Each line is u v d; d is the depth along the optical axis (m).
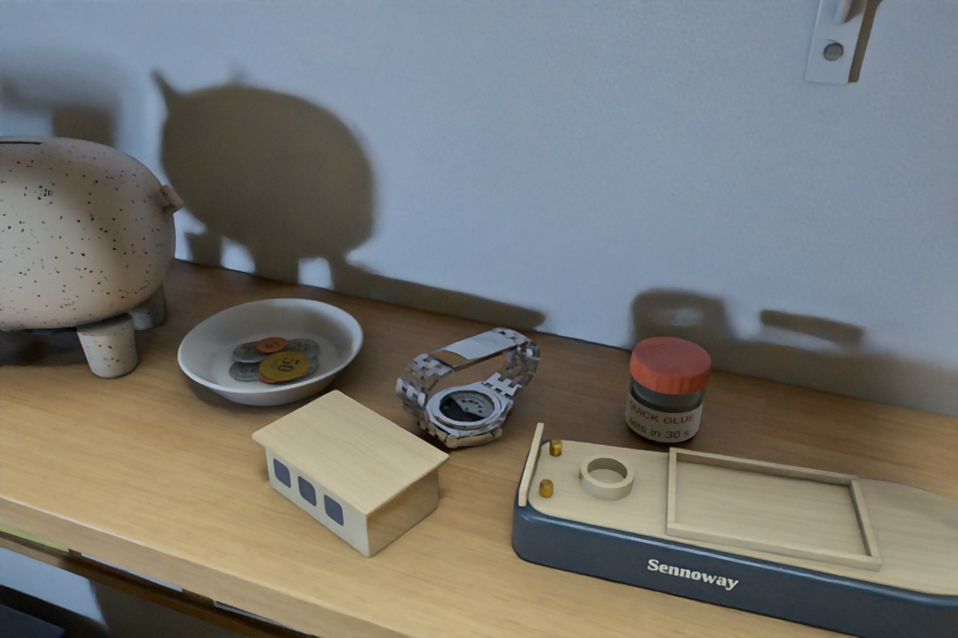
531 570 0.335
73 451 0.399
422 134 0.480
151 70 0.532
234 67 0.507
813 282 0.435
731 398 0.449
